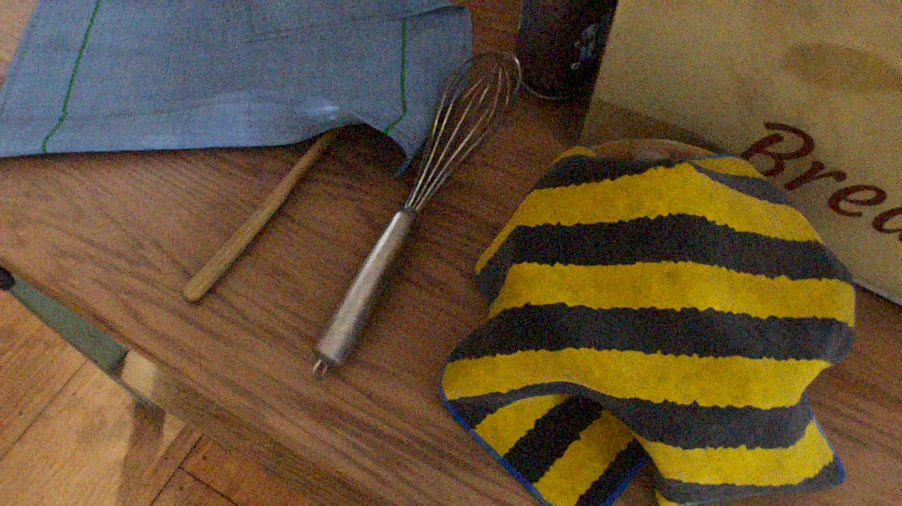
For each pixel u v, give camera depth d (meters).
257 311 0.409
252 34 0.543
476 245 0.438
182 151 0.477
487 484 0.356
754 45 0.334
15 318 1.384
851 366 0.396
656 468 0.322
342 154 0.478
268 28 0.547
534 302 0.323
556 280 0.328
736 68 0.350
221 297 0.414
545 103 0.509
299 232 0.441
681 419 0.294
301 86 0.513
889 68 0.303
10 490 1.193
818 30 0.309
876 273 0.403
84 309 0.408
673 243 0.317
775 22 0.318
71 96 0.504
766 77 0.344
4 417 1.268
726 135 0.387
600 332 0.312
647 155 0.384
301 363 0.391
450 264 0.430
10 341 1.355
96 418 1.272
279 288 0.418
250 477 1.221
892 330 0.410
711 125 0.388
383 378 0.387
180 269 0.424
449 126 0.494
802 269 0.335
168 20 0.554
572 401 0.370
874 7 0.286
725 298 0.315
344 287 0.419
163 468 1.225
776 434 0.305
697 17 0.339
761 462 0.309
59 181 0.461
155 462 1.230
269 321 0.406
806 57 0.323
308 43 0.539
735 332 0.307
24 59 0.527
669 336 0.309
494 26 0.557
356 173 0.469
